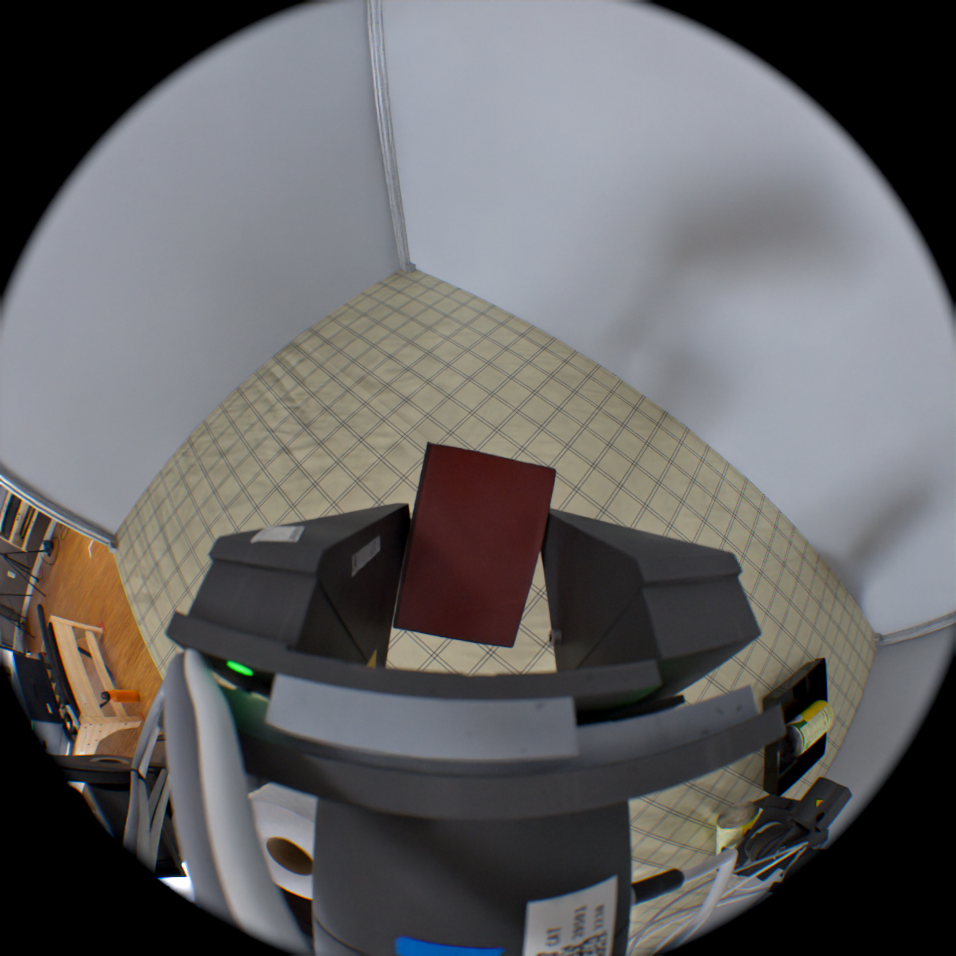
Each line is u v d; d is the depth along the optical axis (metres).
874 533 0.291
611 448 0.524
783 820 0.126
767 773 0.258
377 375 0.586
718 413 0.469
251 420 0.553
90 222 0.121
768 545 0.449
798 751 0.231
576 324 0.563
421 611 0.127
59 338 0.182
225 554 0.052
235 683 0.050
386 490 0.495
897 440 0.197
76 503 0.328
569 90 0.212
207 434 0.544
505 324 0.640
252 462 0.516
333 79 0.236
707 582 0.055
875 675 0.269
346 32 0.141
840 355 0.233
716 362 0.411
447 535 0.126
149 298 0.311
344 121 0.334
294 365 0.606
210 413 0.564
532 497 0.126
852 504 0.320
